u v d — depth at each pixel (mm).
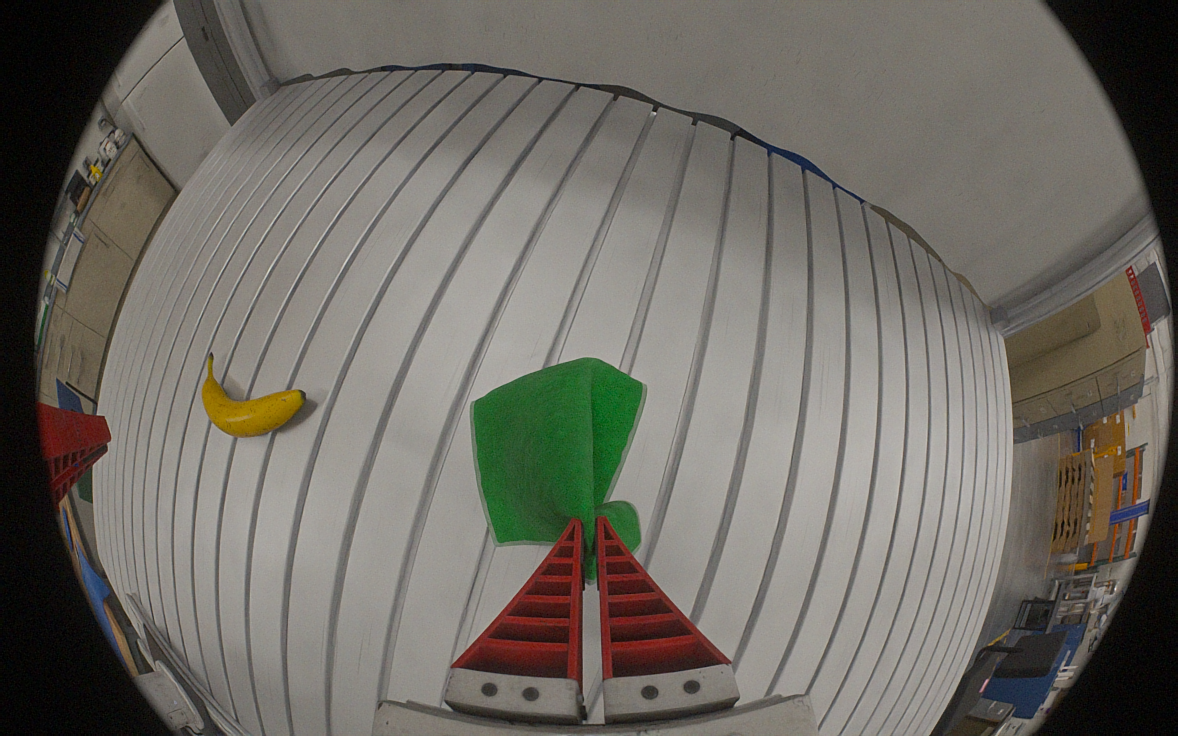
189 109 620
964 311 398
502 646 80
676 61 335
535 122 361
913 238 803
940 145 263
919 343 348
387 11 279
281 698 125
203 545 162
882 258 381
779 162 401
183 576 133
